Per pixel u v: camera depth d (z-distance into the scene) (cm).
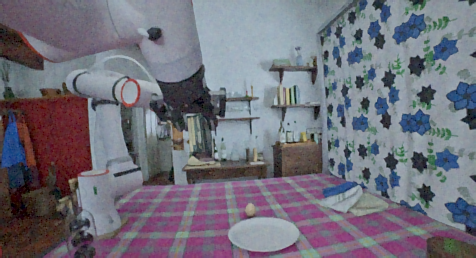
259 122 288.7
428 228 57.5
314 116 294.5
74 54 21.6
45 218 261.7
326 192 95.1
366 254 49.9
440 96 58.6
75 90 67.8
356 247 53.8
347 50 110.0
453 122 55.4
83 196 65.3
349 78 111.5
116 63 366.8
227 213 87.5
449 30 54.5
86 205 65.3
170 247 61.1
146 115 501.9
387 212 72.2
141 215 85.8
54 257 52.8
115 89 58.9
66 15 16.2
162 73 27.0
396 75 76.5
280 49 287.3
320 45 137.4
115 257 54.2
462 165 53.8
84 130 322.4
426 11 60.7
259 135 289.4
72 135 320.6
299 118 293.4
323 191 96.1
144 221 79.9
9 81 336.5
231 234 66.8
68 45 19.4
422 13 62.2
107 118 81.1
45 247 191.6
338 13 106.6
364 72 98.2
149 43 22.8
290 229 68.3
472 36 49.9
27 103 305.9
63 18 16.1
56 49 20.1
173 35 22.6
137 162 473.8
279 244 60.7
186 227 75.2
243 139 287.7
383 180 88.3
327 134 140.2
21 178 272.6
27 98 303.8
